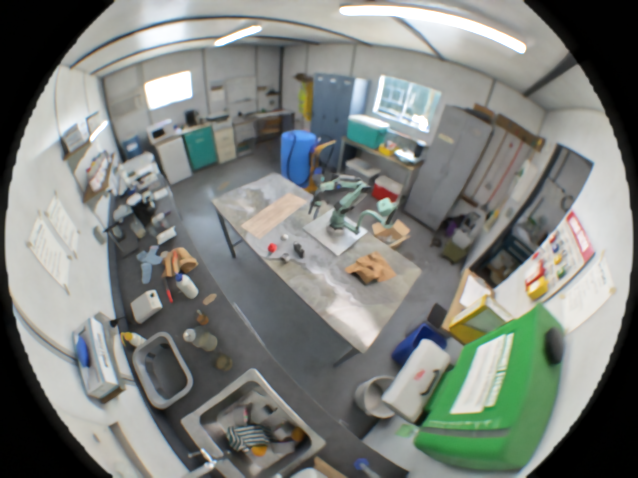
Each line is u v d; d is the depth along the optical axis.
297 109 4.064
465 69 1.559
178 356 0.606
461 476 0.214
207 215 2.623
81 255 0.547
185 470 0.286
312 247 1.336
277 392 0.669
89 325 0.323
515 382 0.265
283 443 0.559
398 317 1.862
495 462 0.118
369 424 1.163
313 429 0.574
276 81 3.810
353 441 0.541
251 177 3.396
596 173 0.252
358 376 1.454
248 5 0.770
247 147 4.087
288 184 1.842
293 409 0.626
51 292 0.237
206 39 1.566
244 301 1.839
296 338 1.653
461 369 0.564
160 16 0.467
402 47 1.833
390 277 1.217
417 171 2.960
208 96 3.003
